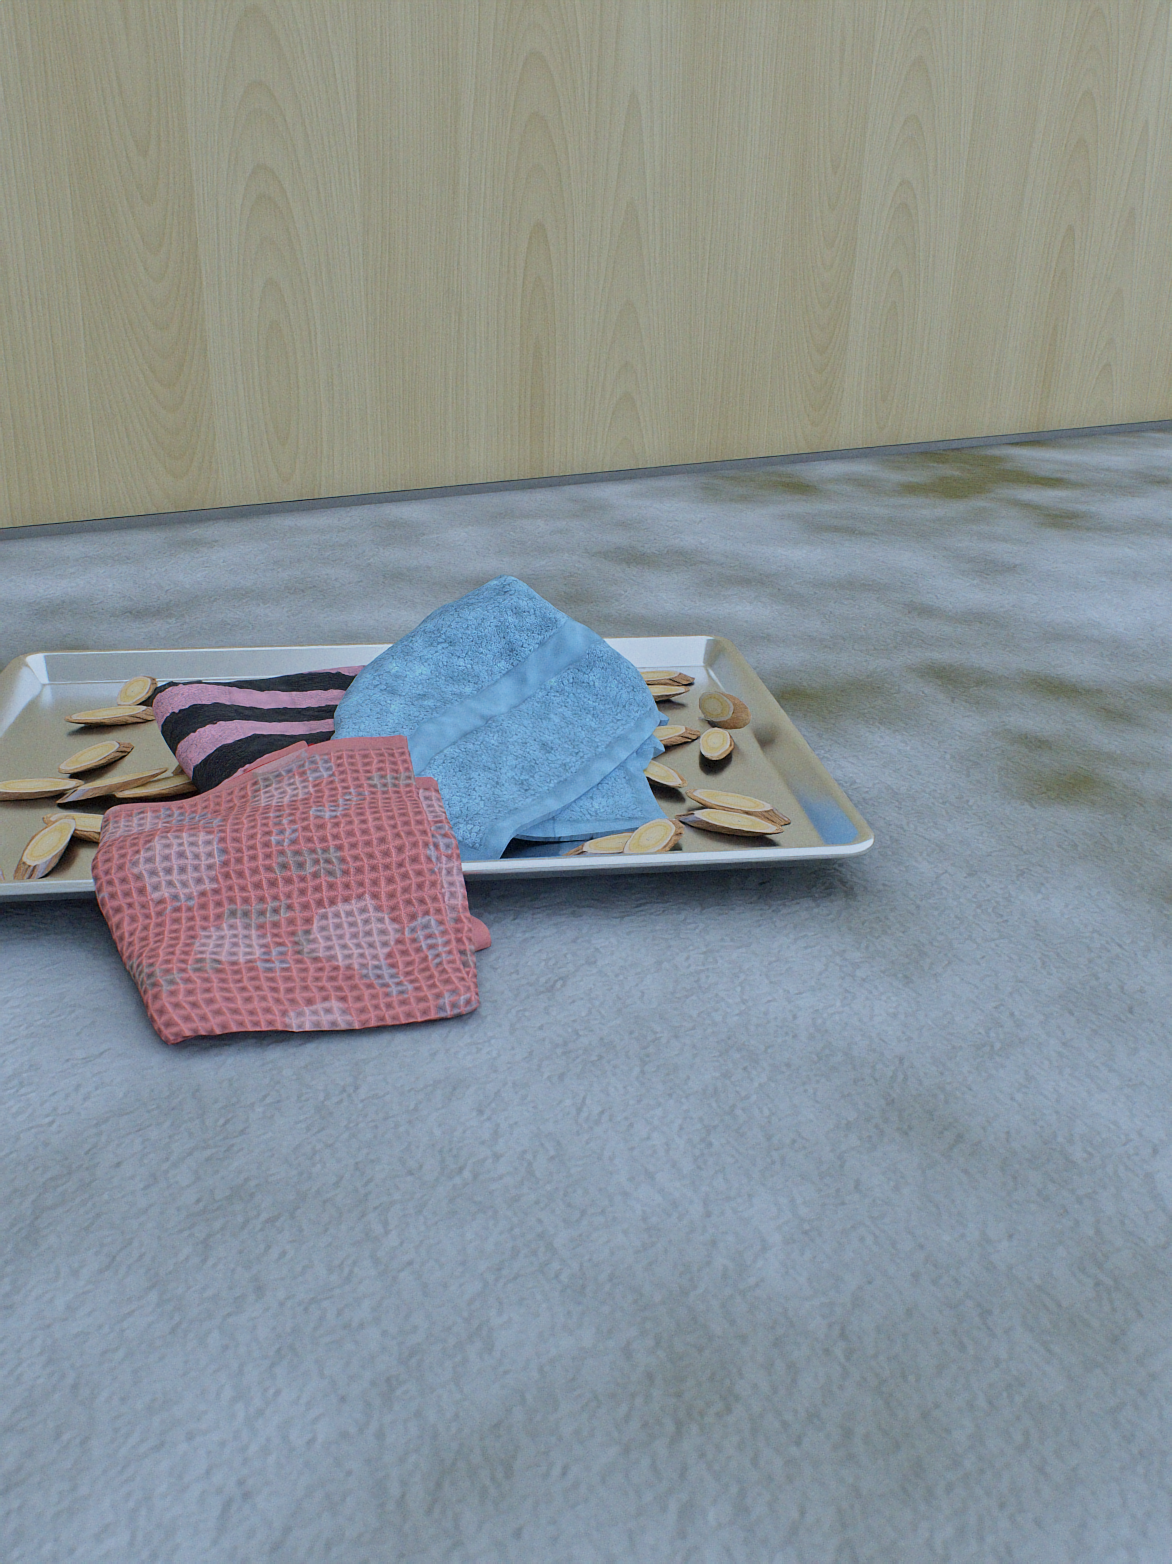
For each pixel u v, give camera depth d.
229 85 1.234
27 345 1.230
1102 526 1.394
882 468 1.680
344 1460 0.354
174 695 0.722
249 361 1.332
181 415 1.319
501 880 0.656
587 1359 0.386
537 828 0.664
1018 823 0.724
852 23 1.522
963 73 1.618
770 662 0.970
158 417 1.309
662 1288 0.412
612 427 1.558
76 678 0.874
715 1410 0.370
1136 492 1.562
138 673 0.879
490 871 0.607
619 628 1.042
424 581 1.162
